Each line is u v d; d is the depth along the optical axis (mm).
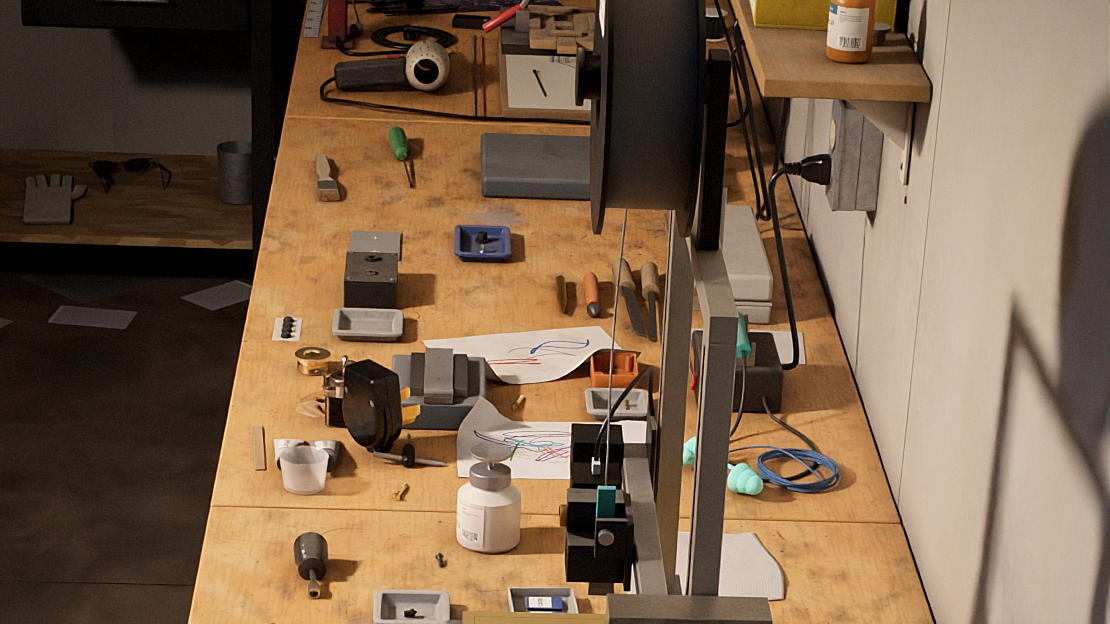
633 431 2976
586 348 3183
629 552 2173
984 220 2429
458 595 2607
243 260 6026
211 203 5792
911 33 2829
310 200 3596
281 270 3359
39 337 5566
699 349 3063
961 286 2528
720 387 1949
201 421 5234
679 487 2343
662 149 1944
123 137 6102
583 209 3623
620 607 1993
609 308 3304
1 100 6050
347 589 2606
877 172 3005
